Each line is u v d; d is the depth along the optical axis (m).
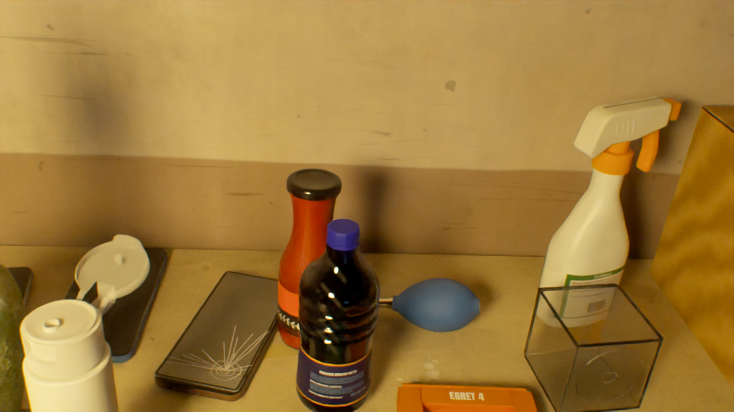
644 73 0.739
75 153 0.735
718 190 0.685
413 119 0.745
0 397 0.472
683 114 0.766
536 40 0.713
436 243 0.823
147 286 0.705
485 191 0.794
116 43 0.683
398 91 0.728
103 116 0.718
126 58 0.691
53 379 0.423
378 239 0.814
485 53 0.716
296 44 0.697
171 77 0.703
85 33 0.676
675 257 0.759
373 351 0.662
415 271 0.781
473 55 0.716
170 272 0.746
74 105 0.710
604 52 0.725
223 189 0.768
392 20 0.692
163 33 0.682
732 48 0.733
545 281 0.705
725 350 0.667
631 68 0.736
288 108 0.728
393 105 0.736
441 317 0.667
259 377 0.622
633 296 0.772
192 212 0.779
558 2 0.696
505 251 0.836
